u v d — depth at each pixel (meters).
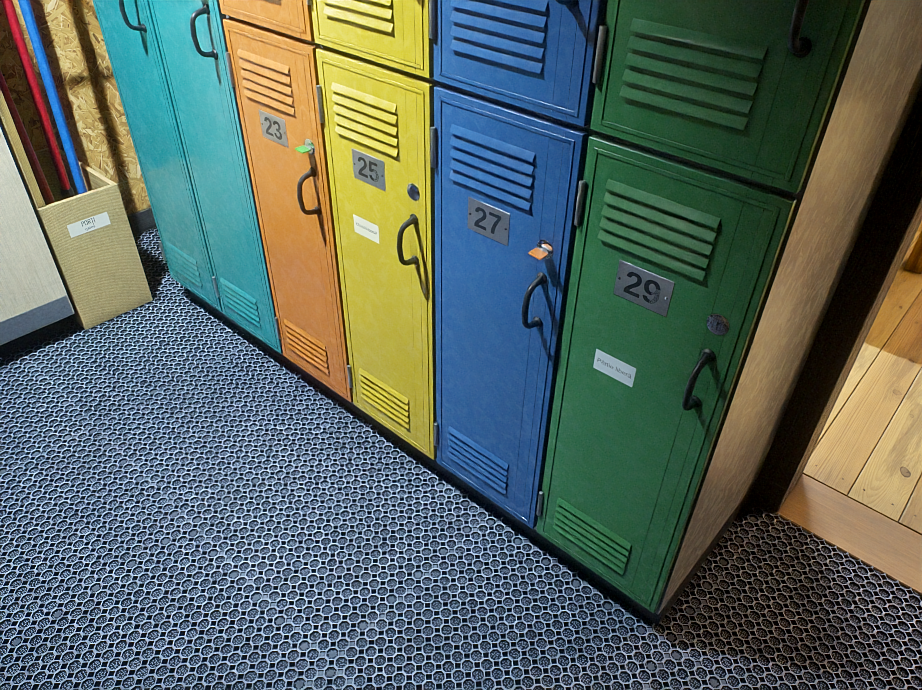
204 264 2.055
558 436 1.319
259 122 1.512
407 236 1.348
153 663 1.382
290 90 1.381
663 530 1.243
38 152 2.263
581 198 1.022
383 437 1.872
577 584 1.537
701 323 0.990
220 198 1.796
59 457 1.800
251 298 1.941
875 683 1.380
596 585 1.539
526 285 1.191
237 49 1.443
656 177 0.932
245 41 1.411
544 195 1.075
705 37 0.805
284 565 1.563
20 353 2.116
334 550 1.596
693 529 1.271
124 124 2.486
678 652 1.422
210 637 1.426
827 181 0.893
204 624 1.448
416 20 1.086
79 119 2.366
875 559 1.601
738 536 1.648
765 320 0.969
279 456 1.818
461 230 1.237
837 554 1.616
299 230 1.607
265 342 2.018
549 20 0.931
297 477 1.757
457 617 1.472
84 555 1.566
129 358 2.117
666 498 1.200
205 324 2.252
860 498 1.742
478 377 1.404
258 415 1.936
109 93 2.404
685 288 0.981
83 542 1.599
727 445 1.165
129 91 1.864
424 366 1.517
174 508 1.679
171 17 1.556
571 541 1.448
